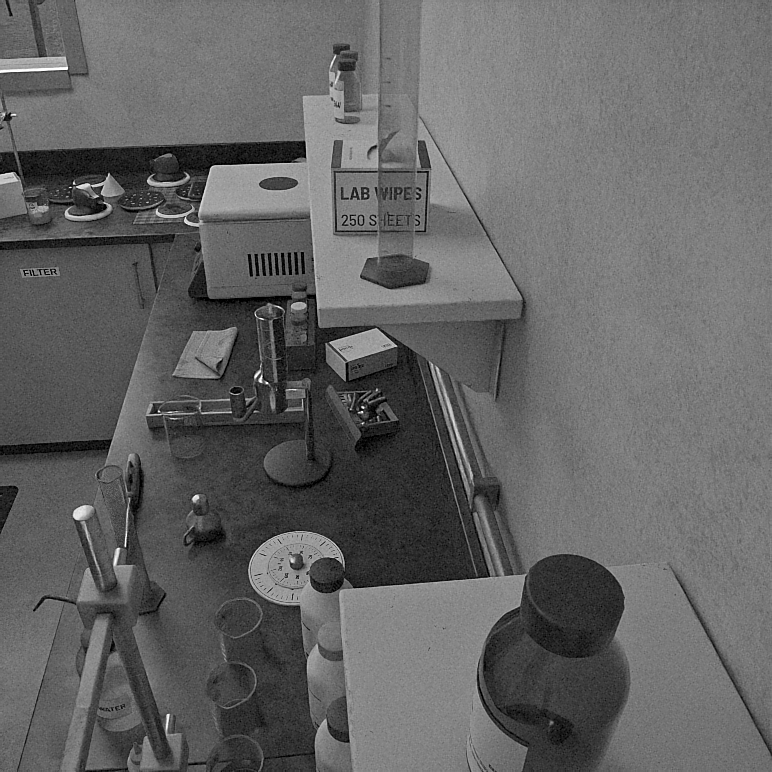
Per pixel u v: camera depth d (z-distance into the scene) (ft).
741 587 1.324
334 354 5.163
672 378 1.552
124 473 4.328
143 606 3.503
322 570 3.037
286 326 5.361
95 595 1.302
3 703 6.216
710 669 1.355
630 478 1.791
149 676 3.220
